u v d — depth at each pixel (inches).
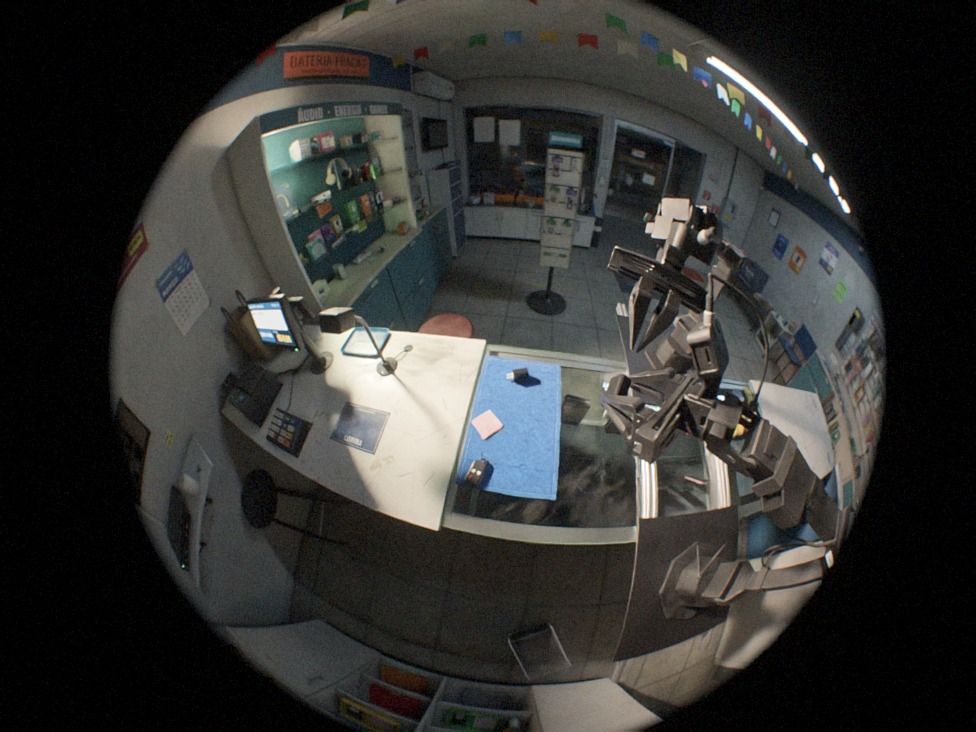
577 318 90.05
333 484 19.05
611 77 42.84
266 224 22.62
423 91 48.82
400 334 32.16
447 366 28.54
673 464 35.54
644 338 10.93
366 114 27.30
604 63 31.34
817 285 34.30
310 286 33.71
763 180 50.71
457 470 21.21
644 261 9.61
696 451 36.37
